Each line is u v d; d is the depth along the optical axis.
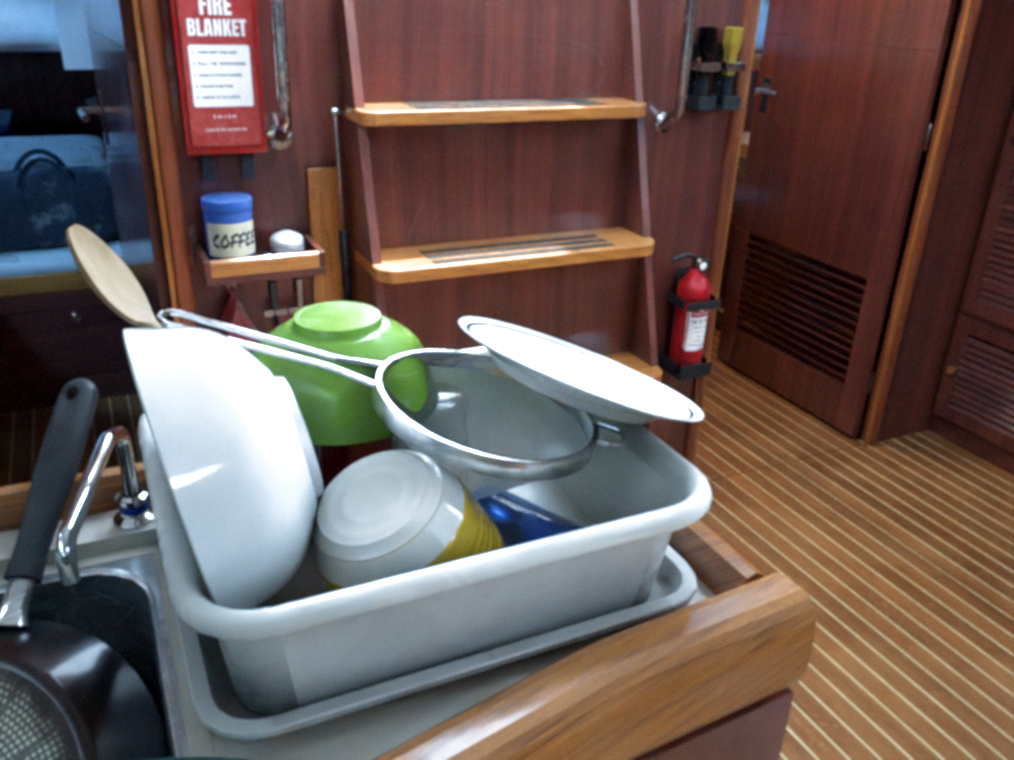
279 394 0.516
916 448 2.778
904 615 2.029
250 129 1.574
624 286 1.924
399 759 0.449
